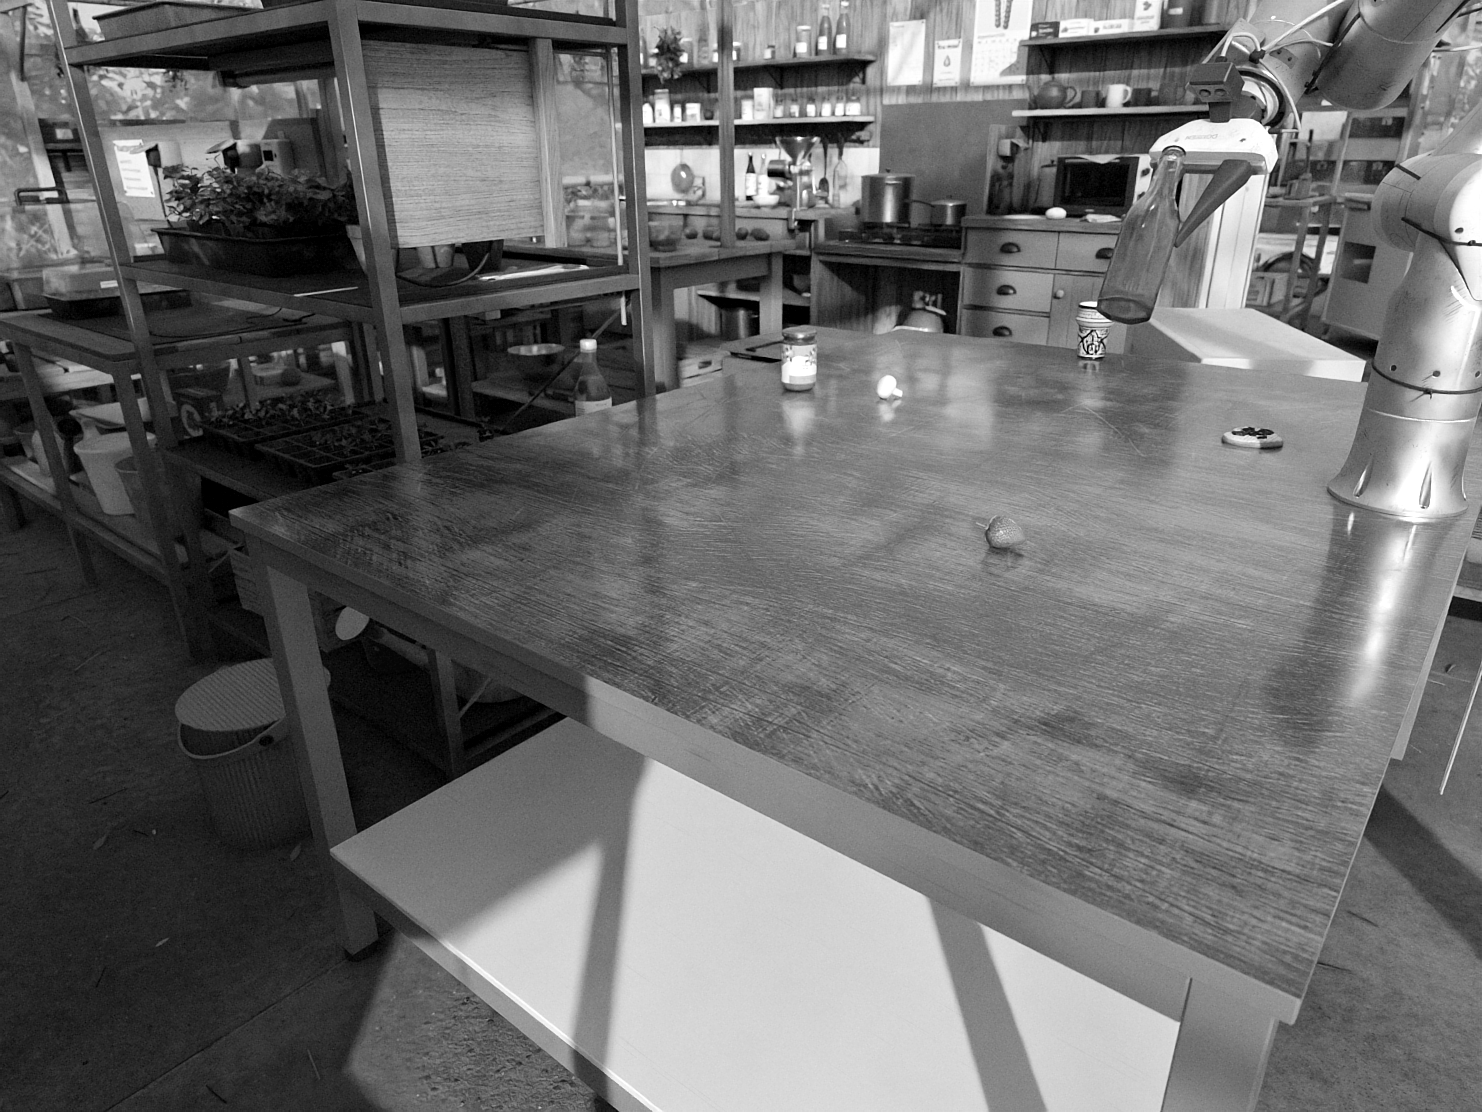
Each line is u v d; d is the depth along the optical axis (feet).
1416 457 4.030
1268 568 3.596
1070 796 2.357
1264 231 19.895
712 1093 3.618
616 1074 3.697
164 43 5.544
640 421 5.613
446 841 4.950
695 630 3.186
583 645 3.098
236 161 8.552
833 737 2.603
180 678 8.083
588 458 4.958
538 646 3.095
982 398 6.030
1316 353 7.443
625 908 4.502
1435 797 6.438
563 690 3.094
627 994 4.045
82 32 12.377
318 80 7.821
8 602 9.488
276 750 5.878
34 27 43.710
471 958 4.234
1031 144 15.994
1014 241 14.704
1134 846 2.188
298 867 5.937
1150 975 2.024
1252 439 5.014
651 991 4.058
